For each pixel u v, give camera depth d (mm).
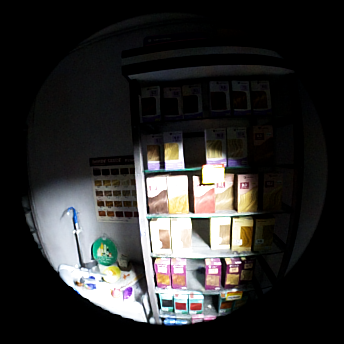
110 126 1057
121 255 1093
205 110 957
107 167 1087
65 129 1105
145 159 1052
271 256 943
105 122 1058
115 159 1073
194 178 586
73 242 1217
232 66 475
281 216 858
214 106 551
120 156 1066
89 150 1097
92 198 1138
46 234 1260
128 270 1046
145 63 481
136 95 549
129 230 1128
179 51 462
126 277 989
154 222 625
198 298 654
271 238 576
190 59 463
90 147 1093
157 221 631
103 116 1055
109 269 990
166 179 614
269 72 495
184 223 617
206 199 592
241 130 547
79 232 1186
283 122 562
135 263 1157
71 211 1179
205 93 725
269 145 550
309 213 600
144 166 1058
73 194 1157
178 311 679
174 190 601
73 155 1119
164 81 581
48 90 1093
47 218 1231
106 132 1065
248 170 964
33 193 1225
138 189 585
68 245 1231
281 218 857
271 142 547
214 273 622
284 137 808
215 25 886
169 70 499
